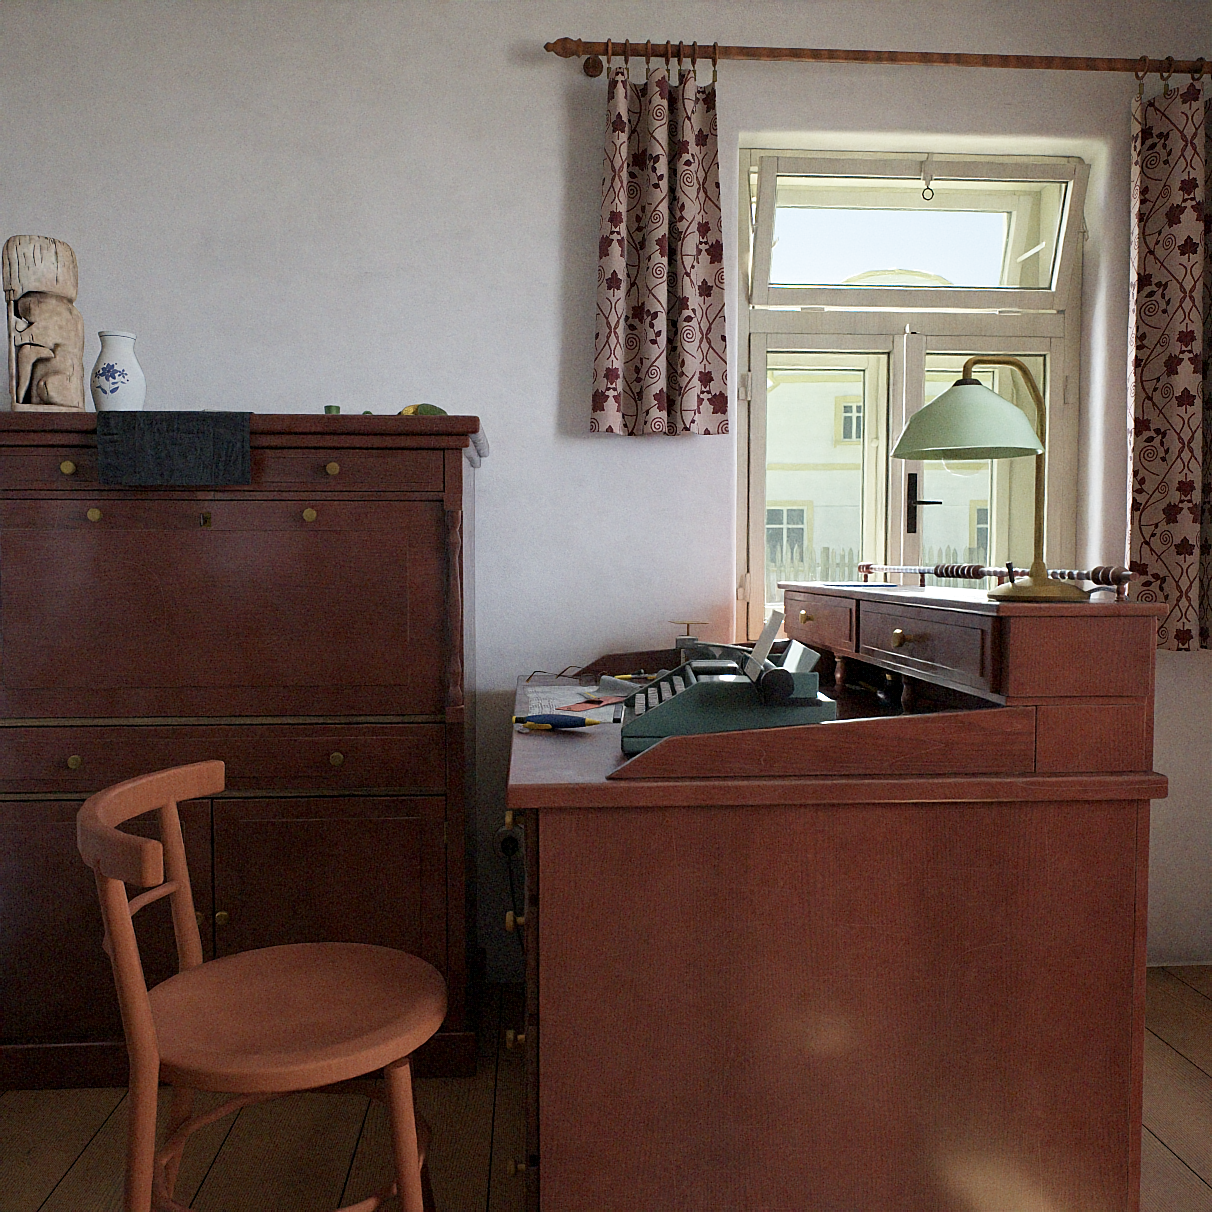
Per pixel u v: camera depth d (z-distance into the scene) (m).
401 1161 1.255
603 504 2.522
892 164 2.518
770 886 1.301
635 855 1.288
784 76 2.499
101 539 2.015
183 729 2.047
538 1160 1.336
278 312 2.452
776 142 2.576
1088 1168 1.346
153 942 2.060
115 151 2.411
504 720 2.533
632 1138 1.306
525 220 2.478
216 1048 1.233
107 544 2.016
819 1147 1.322
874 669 2.377
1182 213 2.428
